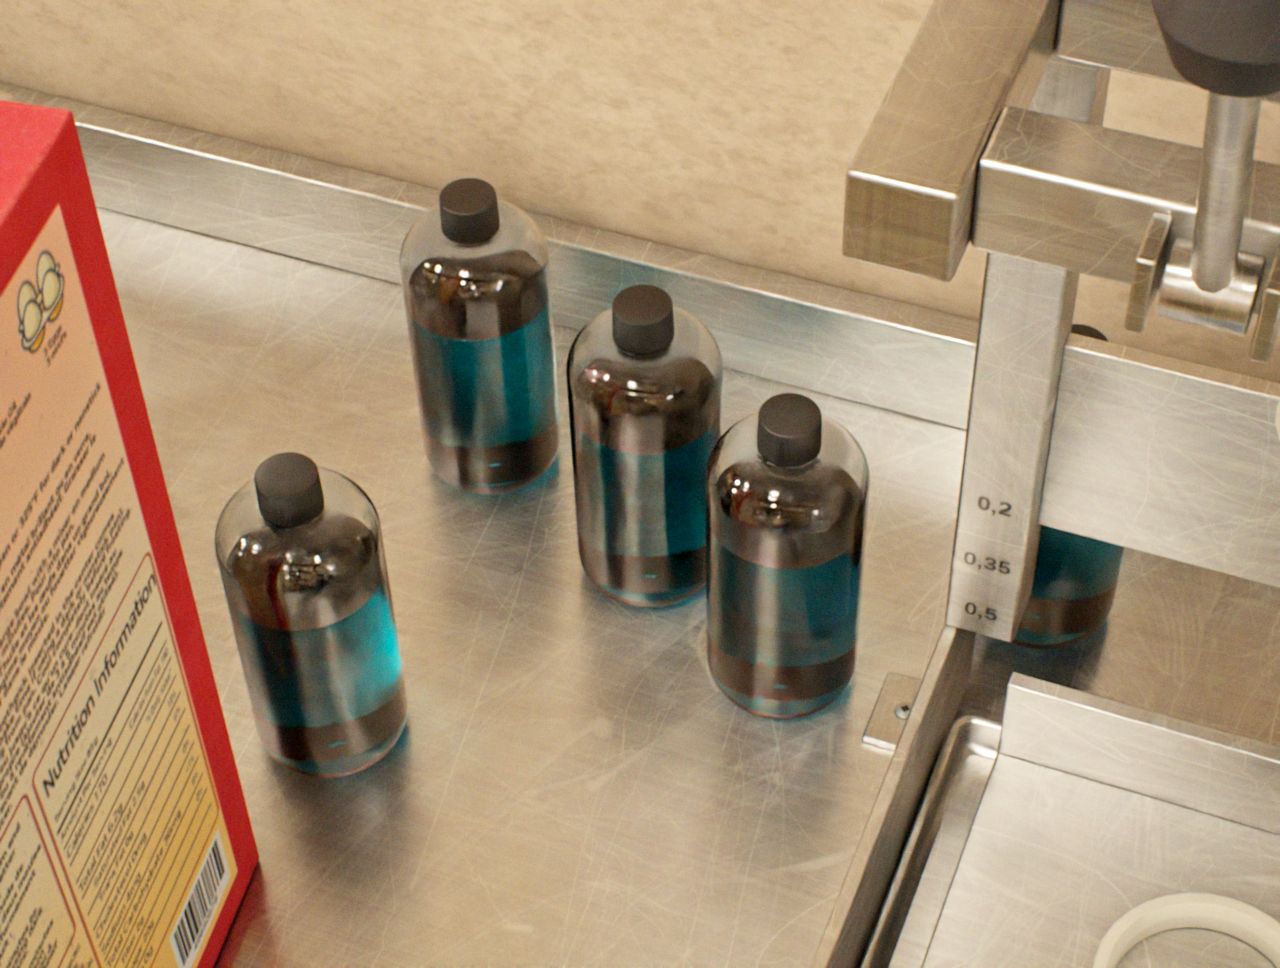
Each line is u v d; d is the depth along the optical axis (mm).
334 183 1248
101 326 780
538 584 1138
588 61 1146
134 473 827
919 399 1196
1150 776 979
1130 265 601
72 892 835
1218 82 456
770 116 1128
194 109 1274
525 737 1077
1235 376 871
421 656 1110
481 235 1074
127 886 886
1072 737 980
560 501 1174
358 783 1062
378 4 1170
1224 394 871
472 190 1074
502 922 1012
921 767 1006
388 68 1199
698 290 1200
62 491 771
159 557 863
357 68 1207
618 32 1126
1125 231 594
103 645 826
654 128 1161
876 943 973
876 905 983
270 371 1240
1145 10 648
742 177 1162
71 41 1272
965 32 631
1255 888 958
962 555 964
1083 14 656
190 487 1186
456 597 1134
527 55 1158
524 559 1149
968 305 1166
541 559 1149
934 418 1202
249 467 1194
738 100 1128
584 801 1053
